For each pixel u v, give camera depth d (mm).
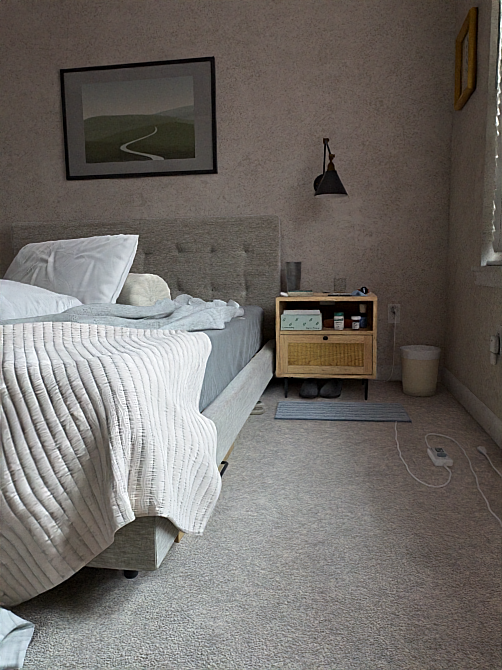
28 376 1059
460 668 877
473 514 1417
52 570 966
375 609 1031
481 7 2280
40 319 1478
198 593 1091
